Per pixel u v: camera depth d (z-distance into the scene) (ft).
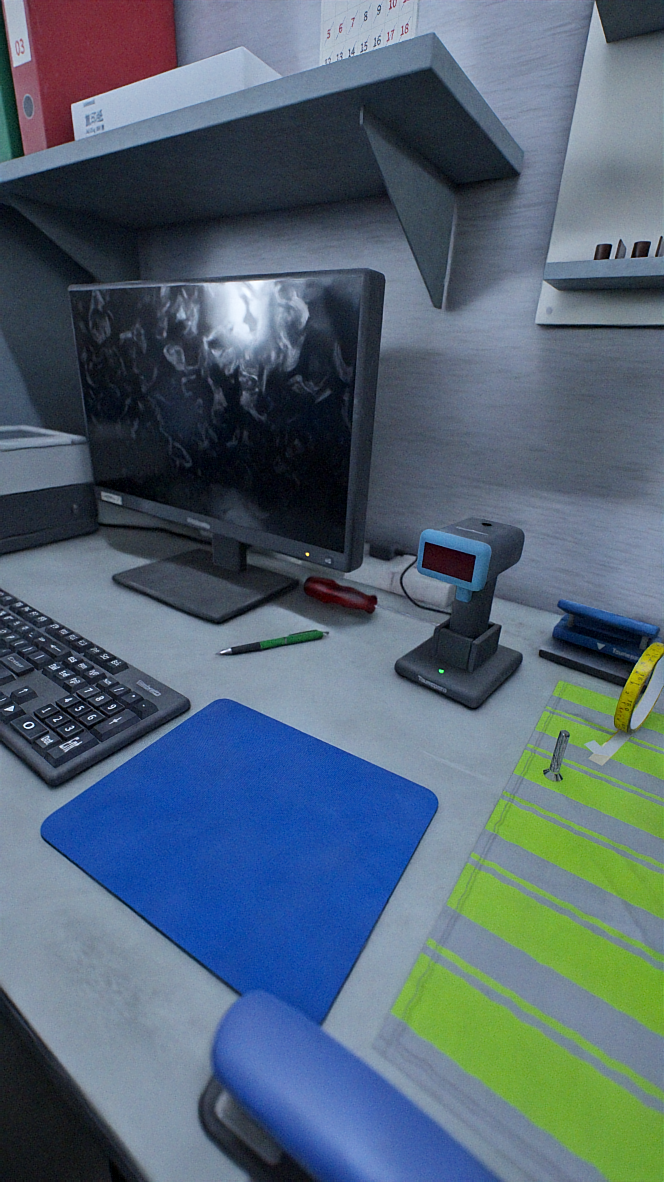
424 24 2.017
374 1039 0.830
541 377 2.160
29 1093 2.583
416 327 2.389
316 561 2.007
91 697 1.525
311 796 1.277
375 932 0.989
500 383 2.257
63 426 3.577
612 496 2.145
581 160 1.830
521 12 1.843
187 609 2.166
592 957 0.963
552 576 2.383
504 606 2.443
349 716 1.602
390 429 2.617
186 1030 0.827
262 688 1.715
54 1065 0.783
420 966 0.932
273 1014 0.691
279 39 2.345
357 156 1.888
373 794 1.294
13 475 2.614
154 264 3.171
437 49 1.319
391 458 2.663
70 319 3.429
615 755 1.494
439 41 1.317
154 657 1.856
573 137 1.824
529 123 1.926
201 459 2.195
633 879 1.121
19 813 1.198
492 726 1.595
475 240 2.144
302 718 1.580
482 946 0.971
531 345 2.145
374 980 0.911
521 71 1.893
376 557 2.610
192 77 1.811
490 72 1.946
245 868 1.085
